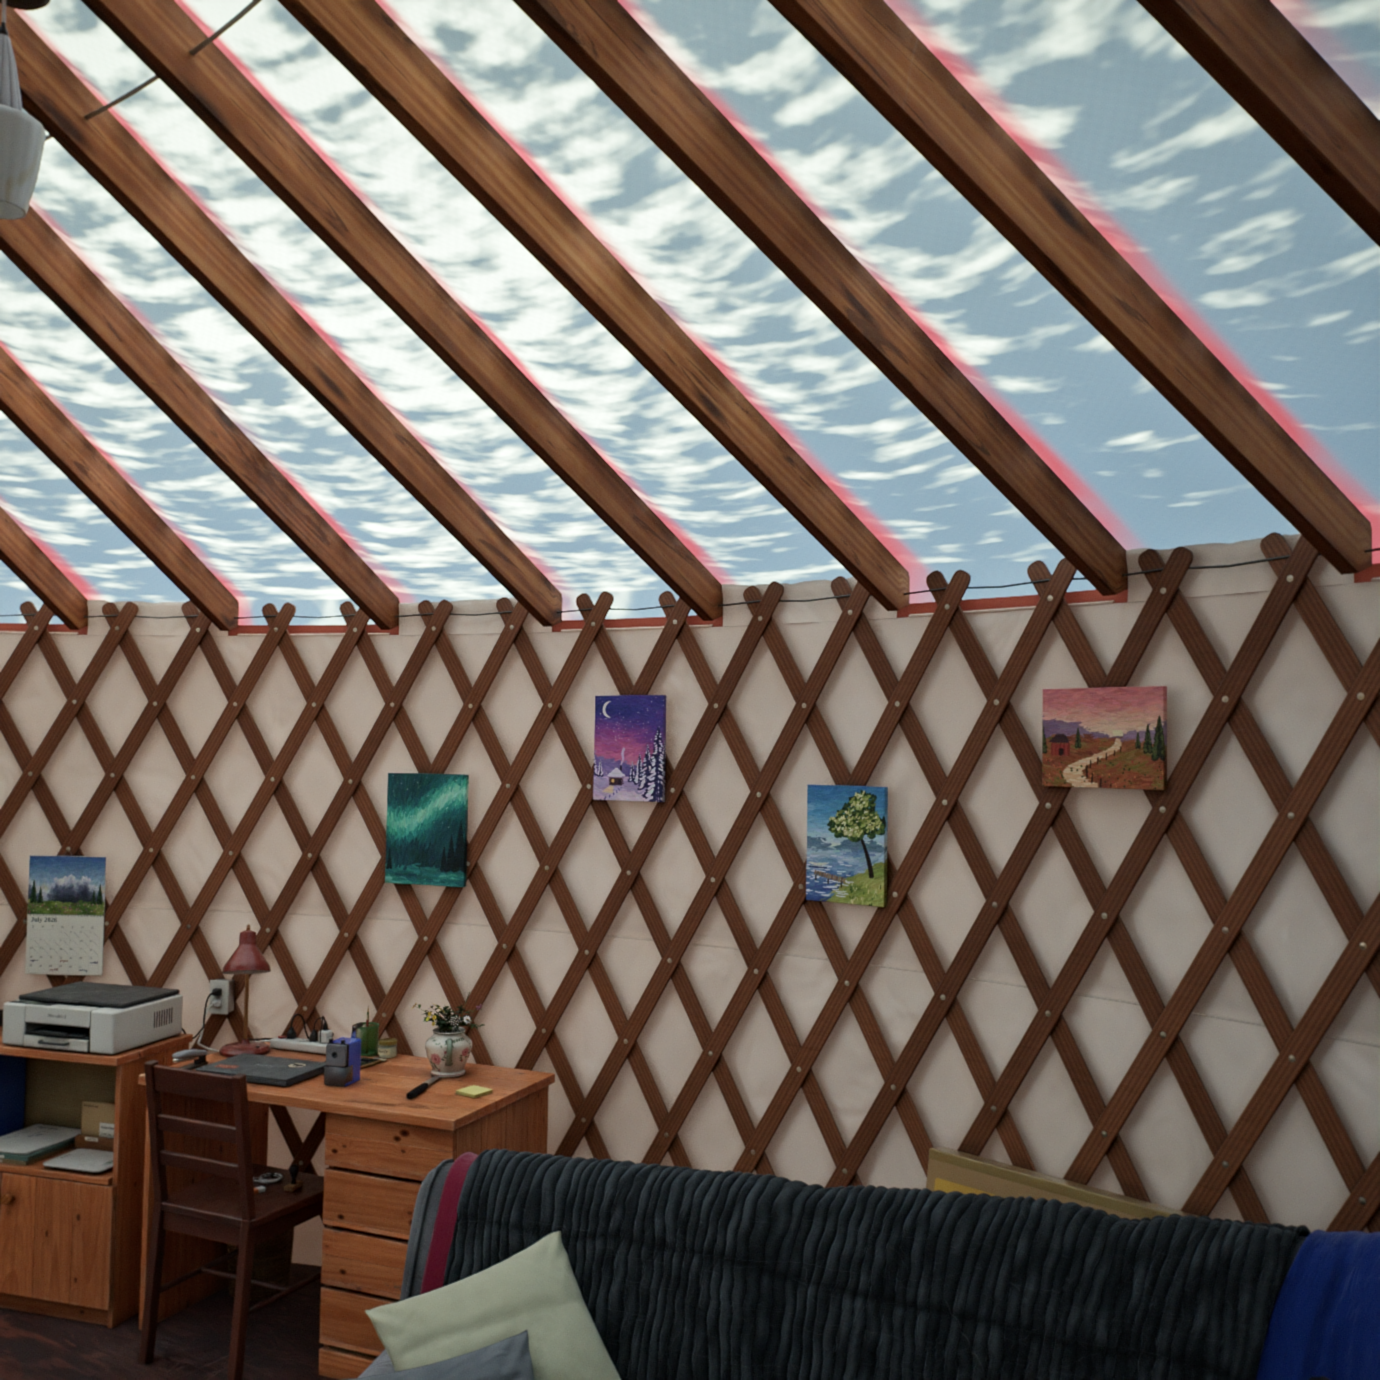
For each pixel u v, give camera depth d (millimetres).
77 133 2566
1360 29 1681
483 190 2425
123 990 4265
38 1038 4062
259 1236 3694
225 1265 4279
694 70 2151
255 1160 4412
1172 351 2352
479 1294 2521
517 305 2885
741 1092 3898
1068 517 3024
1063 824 3282
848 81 1928
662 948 4031
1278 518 2871
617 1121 4111
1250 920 2955
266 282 3043
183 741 4641
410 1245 2807
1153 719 3091
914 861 3556
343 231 2688
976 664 3472
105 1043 3996
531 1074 4059
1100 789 3248
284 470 3820
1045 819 3306
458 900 4391
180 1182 4095
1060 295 2372
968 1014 3473
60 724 4673
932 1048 3539
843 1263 2533
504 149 2464
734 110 2205
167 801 4671
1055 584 3314
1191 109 1884
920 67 1972
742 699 3961
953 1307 2454
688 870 4032
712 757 4006
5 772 4710
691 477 3388
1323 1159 2805
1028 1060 3310
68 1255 3999
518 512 3782
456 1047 3990
